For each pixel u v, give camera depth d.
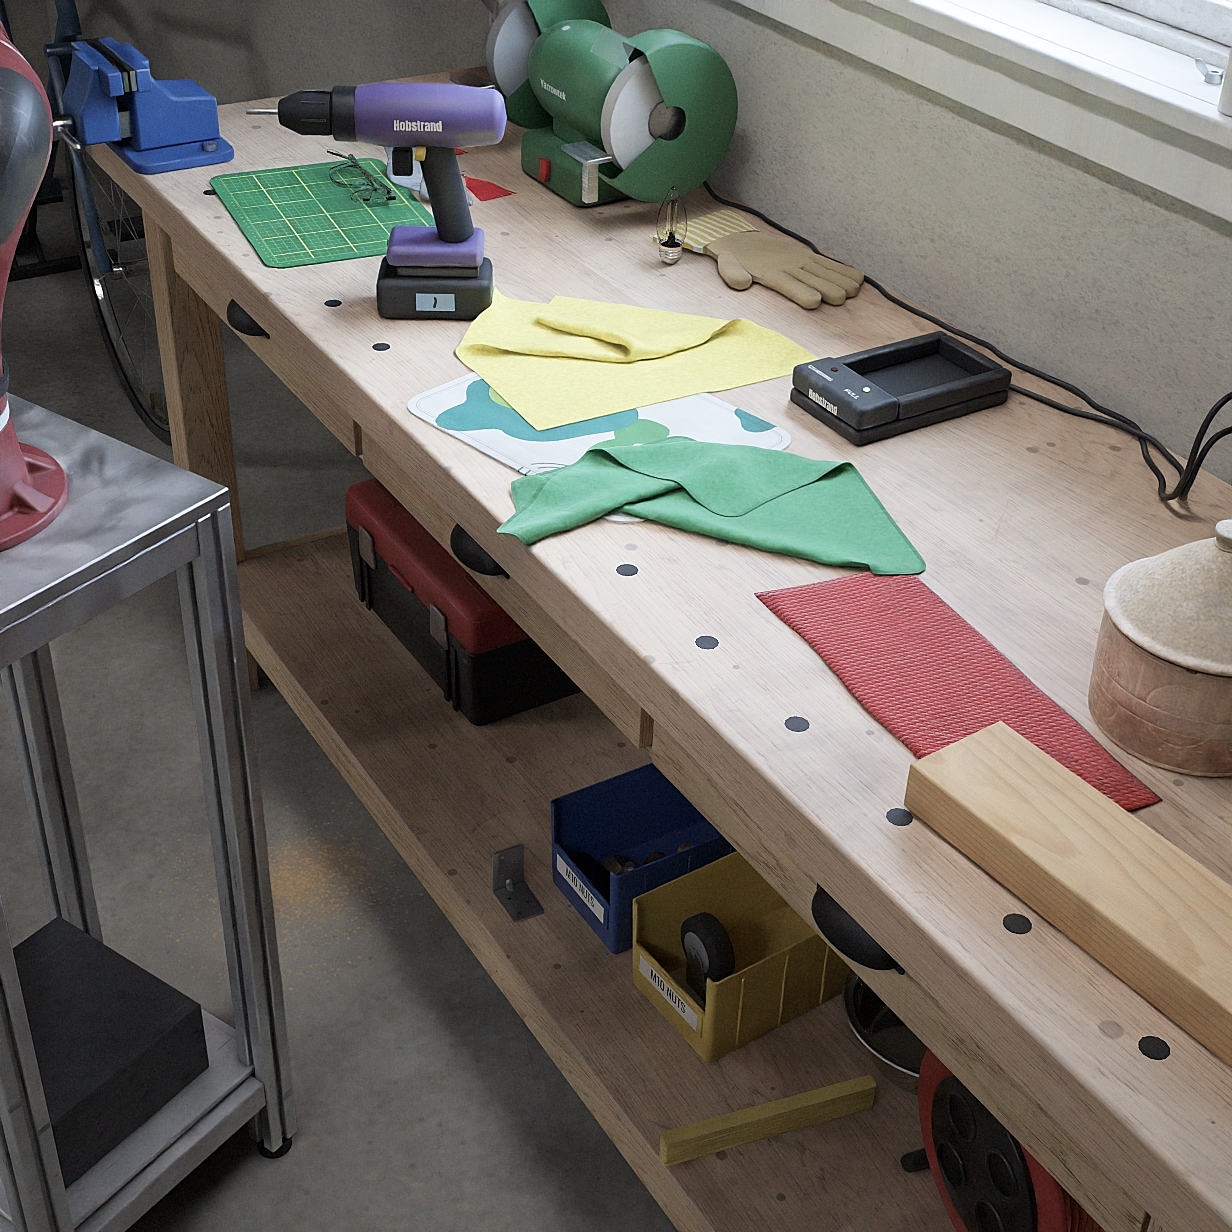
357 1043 2.215
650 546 1.512
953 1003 1.134
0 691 2.789
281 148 2.281
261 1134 2.057
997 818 1.169
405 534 2.410
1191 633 1.231
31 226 3.967
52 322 3.893
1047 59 1.650
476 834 2.177
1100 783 1.261
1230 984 1.053
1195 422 1.655
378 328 1.850
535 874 2.121
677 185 2.080
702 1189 1.754
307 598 2.594
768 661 1.377
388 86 1.759
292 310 1.879
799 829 1.242
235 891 1.827
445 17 2.742
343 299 1.906
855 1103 1.829
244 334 2.191
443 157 1.789
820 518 1.556
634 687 1.403
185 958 2.326
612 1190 2.045
